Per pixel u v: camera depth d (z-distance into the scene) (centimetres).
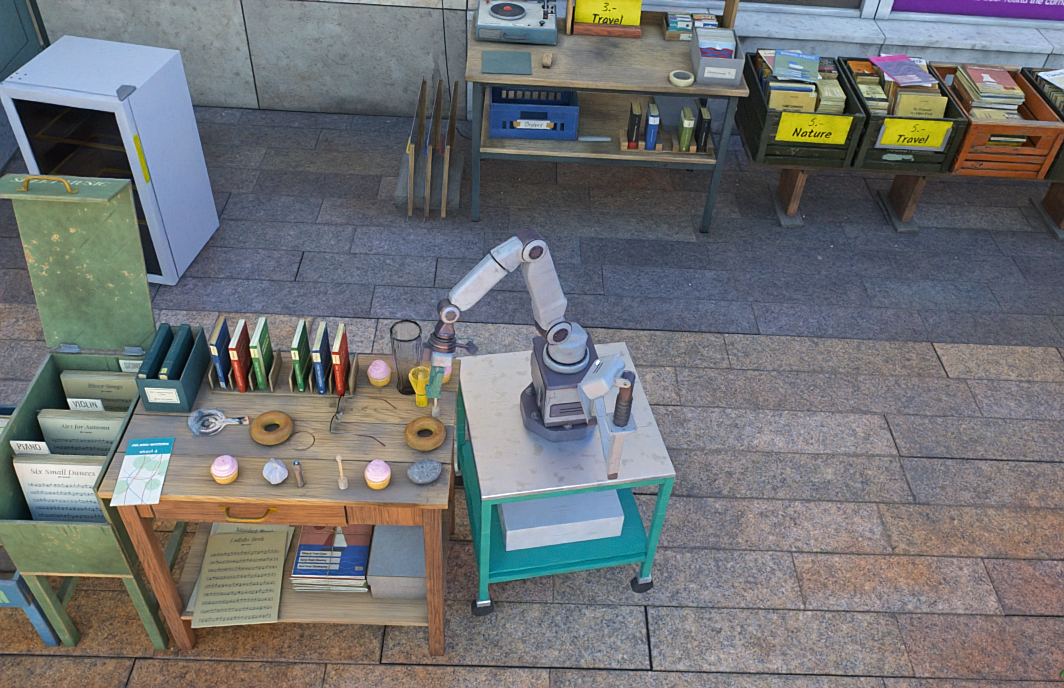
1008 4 476.9
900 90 404.6
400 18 455.2
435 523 217.0
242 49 466.1
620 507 266.4
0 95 323.3
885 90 417.3
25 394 229.2
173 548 263.3
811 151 397.6
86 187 212.9
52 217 223.0
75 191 209.3
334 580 250.9
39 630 250.7
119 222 224.0
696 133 405.3
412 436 220.0
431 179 436.0
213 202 398.0
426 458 219.4
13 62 435.8
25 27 447.3
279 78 477.2
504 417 252.5
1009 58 470.5
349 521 217.9
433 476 212.8
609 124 420.1
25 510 230.4
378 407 230.8
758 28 458.6
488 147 398.1
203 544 264.4
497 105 393.1
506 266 204.5
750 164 407.1
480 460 240.5
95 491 209.7
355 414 228.5
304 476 213.0
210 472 212.2
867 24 471.3
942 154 399.8
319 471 214.4
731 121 388.6
